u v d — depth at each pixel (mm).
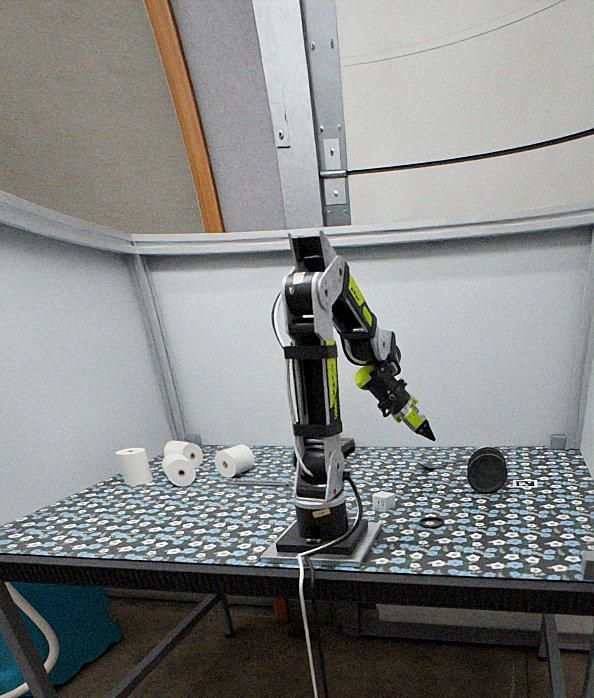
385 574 910
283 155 1464
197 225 1665
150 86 1558
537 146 1325
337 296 870
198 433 1779
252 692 1839
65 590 1882
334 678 1886
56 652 1809
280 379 1641
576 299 1399
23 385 1223
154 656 1670
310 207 1438
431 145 1352
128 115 1594
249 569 949
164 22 1420
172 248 1485
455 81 1305
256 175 1498
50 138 1663
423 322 1490
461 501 1208
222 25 1407
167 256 1534
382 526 1097
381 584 894
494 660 1939
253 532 1095
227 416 1731
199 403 1727
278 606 2195
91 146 1644
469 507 1171
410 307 1478
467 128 1329
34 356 1249
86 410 1397
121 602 2437
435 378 1556
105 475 1474
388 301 1481
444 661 1946
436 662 1942
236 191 1523
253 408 1702
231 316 1577
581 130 1301
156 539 1082
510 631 1989
